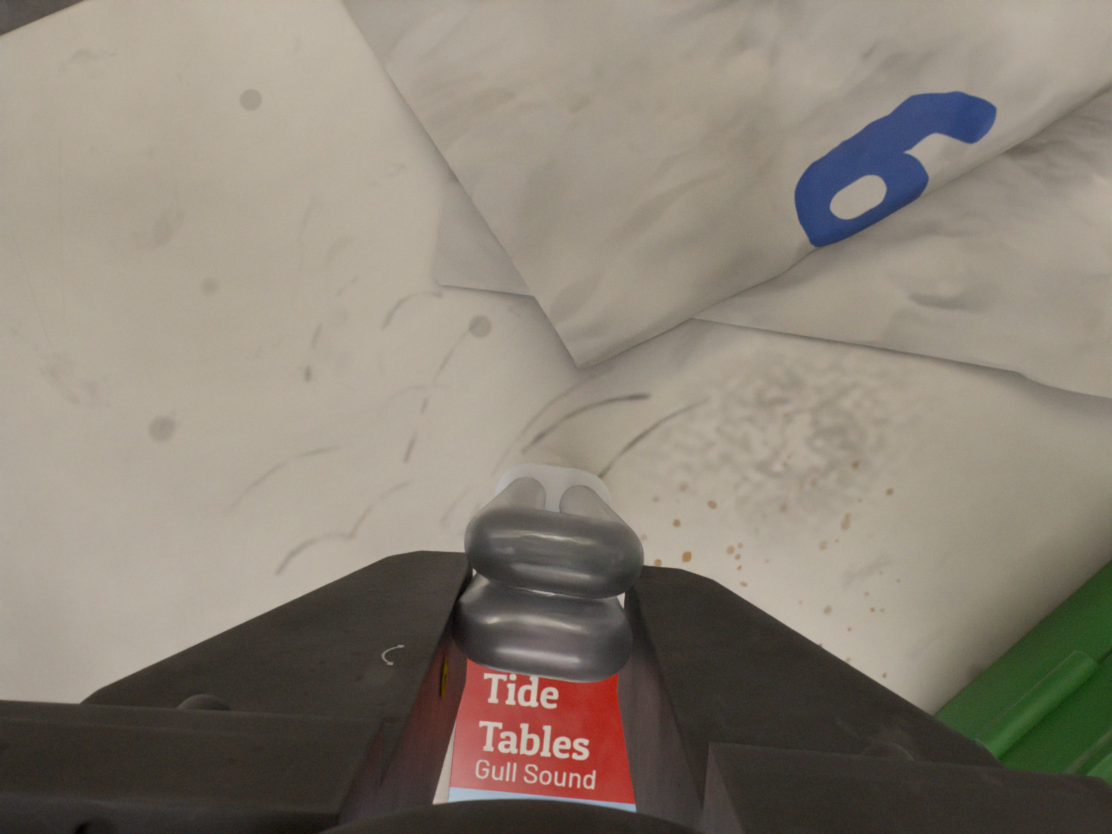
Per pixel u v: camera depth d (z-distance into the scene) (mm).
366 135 262
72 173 260
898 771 61
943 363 258
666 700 85
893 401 257
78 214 259
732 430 256
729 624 108
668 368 257
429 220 260
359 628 97
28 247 258
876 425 256
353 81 263
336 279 258
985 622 252
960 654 251
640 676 107
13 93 262
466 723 245
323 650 90
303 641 92
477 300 258
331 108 262
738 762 60
